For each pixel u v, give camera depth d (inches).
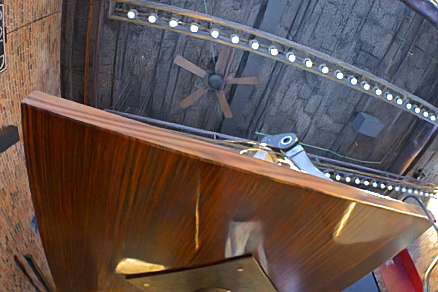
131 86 212.10
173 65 200.41
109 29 180.79
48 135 10.43
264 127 239.78
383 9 171.98
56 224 14.72
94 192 12.76
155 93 217.32
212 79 163.12
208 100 223.42
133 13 113.35
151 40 188.85
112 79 207.03
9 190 149.36
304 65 137.06
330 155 266.90
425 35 182.28
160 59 198.90
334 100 225.62
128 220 14.26
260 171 12.42
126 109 225.61
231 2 173.38
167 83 210.41
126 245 16.04
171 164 11.66
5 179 142.69
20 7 115.06
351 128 244.98
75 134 10.46
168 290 20.51
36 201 13.30
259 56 183.50
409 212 15.70
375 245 17.85
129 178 12.15
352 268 20.25
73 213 13.92
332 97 221.27
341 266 19.65
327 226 15.38
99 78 205.61
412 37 184.74
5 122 133.38
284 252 17.12
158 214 13.91
